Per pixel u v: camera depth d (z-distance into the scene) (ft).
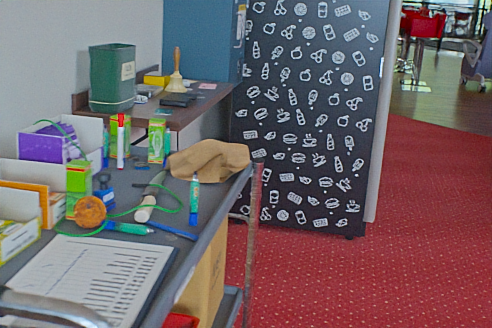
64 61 5.775
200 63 8.600
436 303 8.964
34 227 3.495
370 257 10.383
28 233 3.438
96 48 5.856
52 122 4.530
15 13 4.855
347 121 10.445
